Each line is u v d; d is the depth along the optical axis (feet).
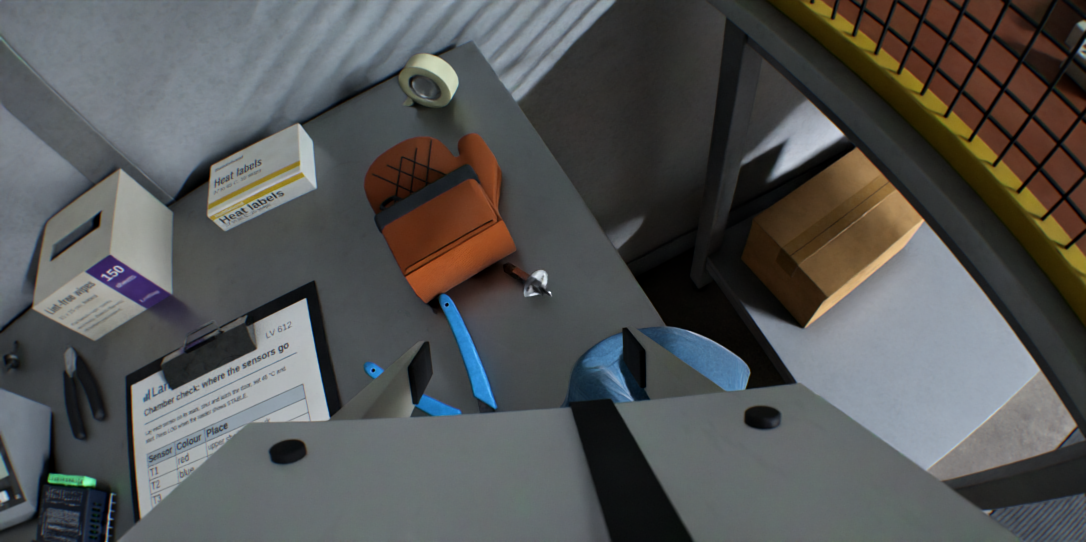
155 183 1.651
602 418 0.280
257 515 0.200
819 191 3.068
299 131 1.583
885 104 1.416
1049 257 1.074
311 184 1.558
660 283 4.147
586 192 3.006
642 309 1.250
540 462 0.246
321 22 1.530
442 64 1.520
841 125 1.684
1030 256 1.141
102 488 1.240
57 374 1.452
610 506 0.180
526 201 1.434
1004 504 1.565
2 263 1.472
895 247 3.020
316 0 1.460
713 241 3.382
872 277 3.285
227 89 1.542
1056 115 1.272
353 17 1.572
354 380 1.278
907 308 3.153
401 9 1.631
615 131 2.677
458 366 1.255
